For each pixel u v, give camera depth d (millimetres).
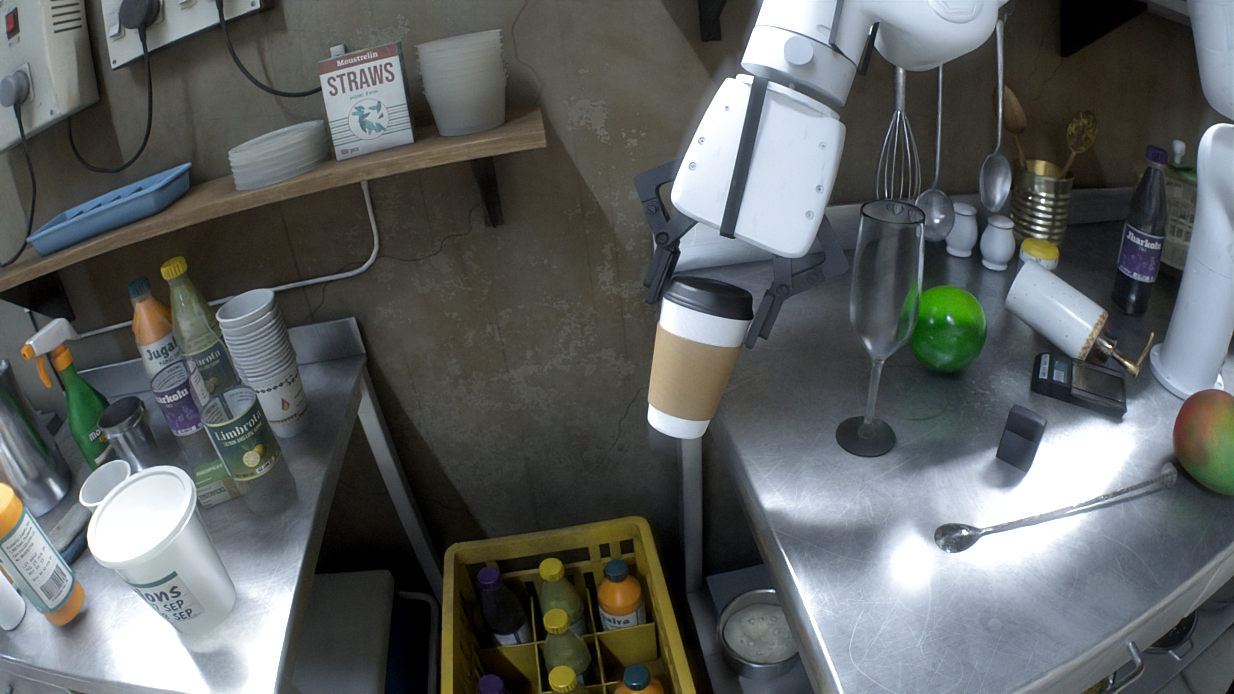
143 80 646
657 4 713
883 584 408
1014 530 419
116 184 707
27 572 393
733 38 744
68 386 620
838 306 756
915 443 530
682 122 795
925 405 573
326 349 870
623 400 998
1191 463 380
